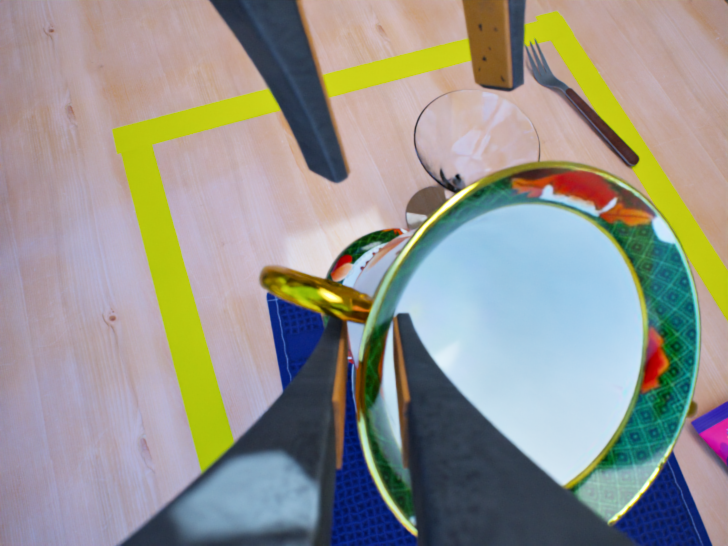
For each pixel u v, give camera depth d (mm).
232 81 587
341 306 110
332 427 90
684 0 674
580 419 158
